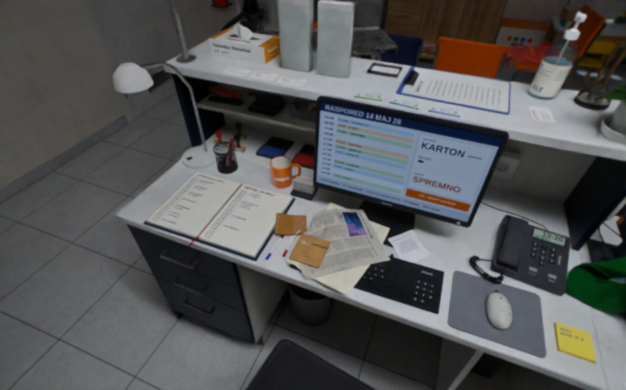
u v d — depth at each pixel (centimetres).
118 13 270.0
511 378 131.1
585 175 113.3
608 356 84.4
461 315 91.2
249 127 157.5
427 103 99.8
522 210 121.0
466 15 401.5
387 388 147.3
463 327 88.7
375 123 93.8
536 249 102.6
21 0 212.3
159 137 288.5
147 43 301.8
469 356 98.6
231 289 122.4
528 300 94.6
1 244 203.5
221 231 110.7
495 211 120.5
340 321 169.5
